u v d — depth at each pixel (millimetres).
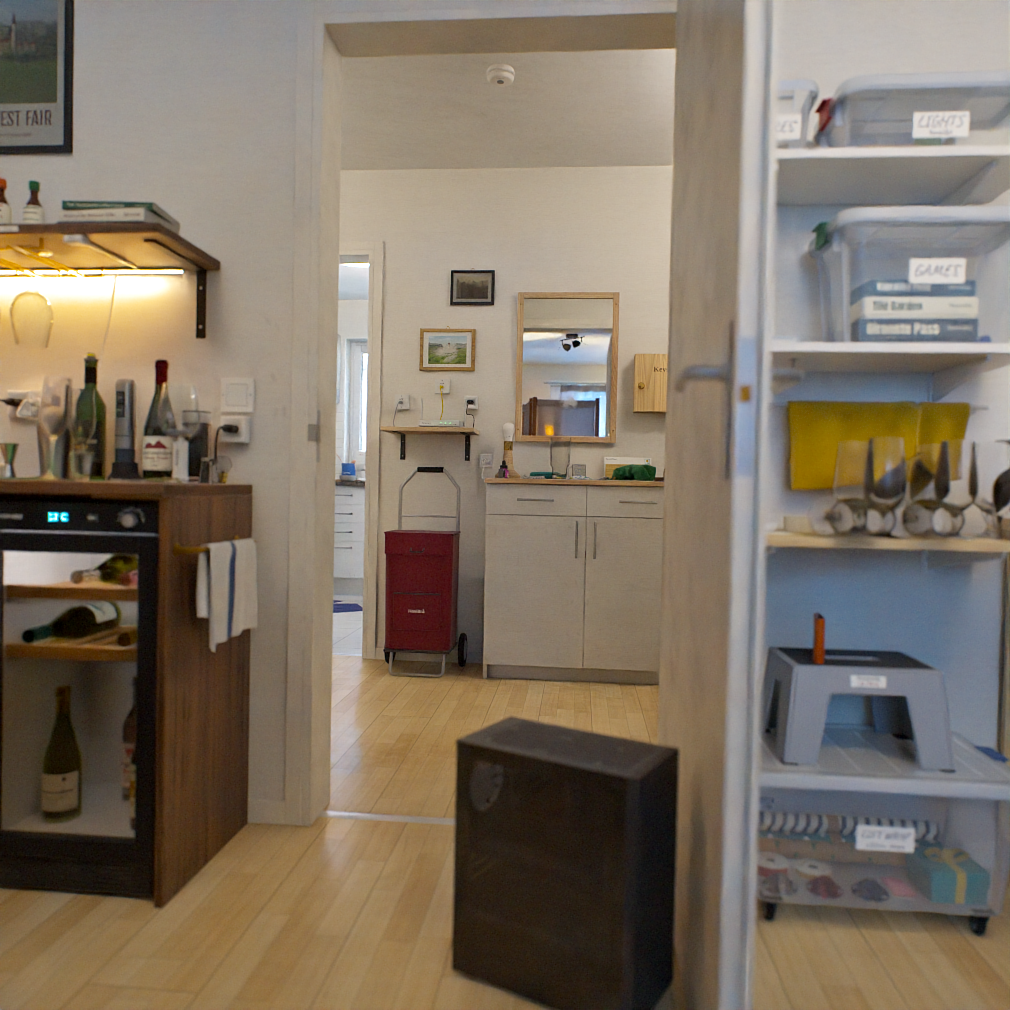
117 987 1428
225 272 2125
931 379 1957
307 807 2116
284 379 2116
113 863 1727
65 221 1893
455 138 3753
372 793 2354
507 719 1616
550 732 1536
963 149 1668
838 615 1999
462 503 4138
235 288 2124
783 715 1728
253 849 1978
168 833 1712
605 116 3500
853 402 1918
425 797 2333
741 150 1089
